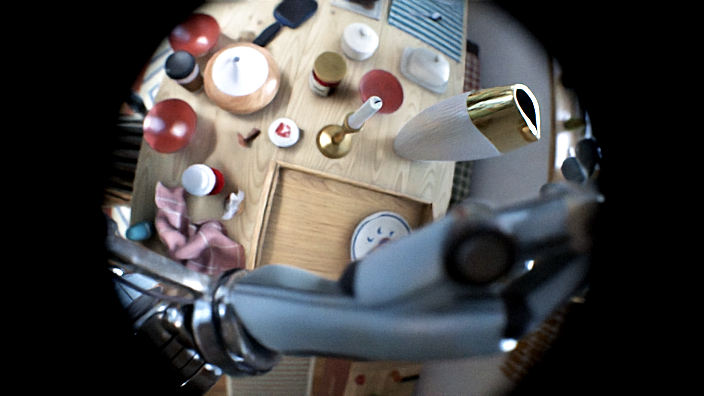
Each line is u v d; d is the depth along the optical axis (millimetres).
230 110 407
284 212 502
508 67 890
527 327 53
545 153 702
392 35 566
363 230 553
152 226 403
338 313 72
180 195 407
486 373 723
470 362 815
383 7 551
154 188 412
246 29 447
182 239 400
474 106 274
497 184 913
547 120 698
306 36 493
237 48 376
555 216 50
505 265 55
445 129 336
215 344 84
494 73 979
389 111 523
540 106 728
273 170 449
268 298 83
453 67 639
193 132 397
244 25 443
